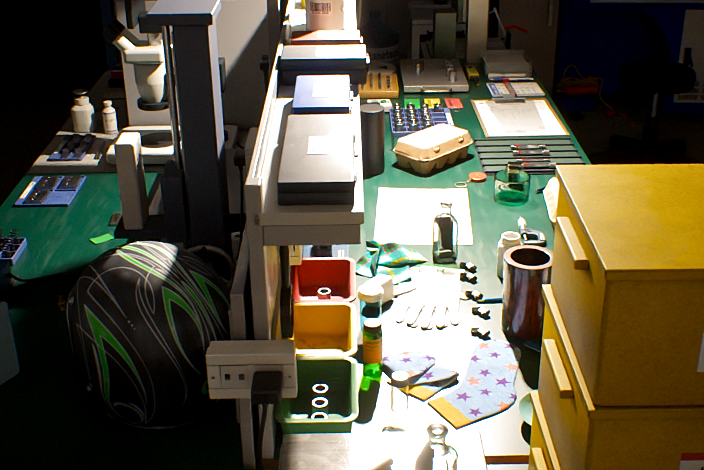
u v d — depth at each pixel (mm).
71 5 7779
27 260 2072
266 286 1319
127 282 1467
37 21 7304
